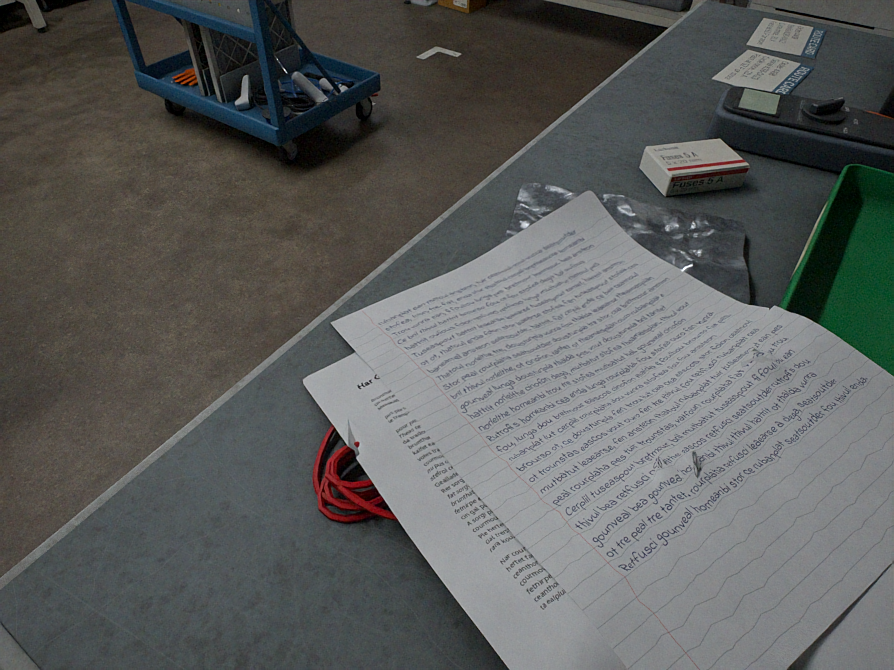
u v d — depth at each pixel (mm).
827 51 697
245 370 1370
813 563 244
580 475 279
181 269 1615
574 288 399
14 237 1705
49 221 1760
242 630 253
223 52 1947
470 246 436
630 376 340
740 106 524
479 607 237
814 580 239
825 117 504
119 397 1313
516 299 391
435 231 449
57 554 275
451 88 2406
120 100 2306
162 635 252
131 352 1405
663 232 442
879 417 295
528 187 490
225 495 297
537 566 248
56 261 1633
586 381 336
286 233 1730
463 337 357
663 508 259
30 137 2101
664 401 316
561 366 344
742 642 224
